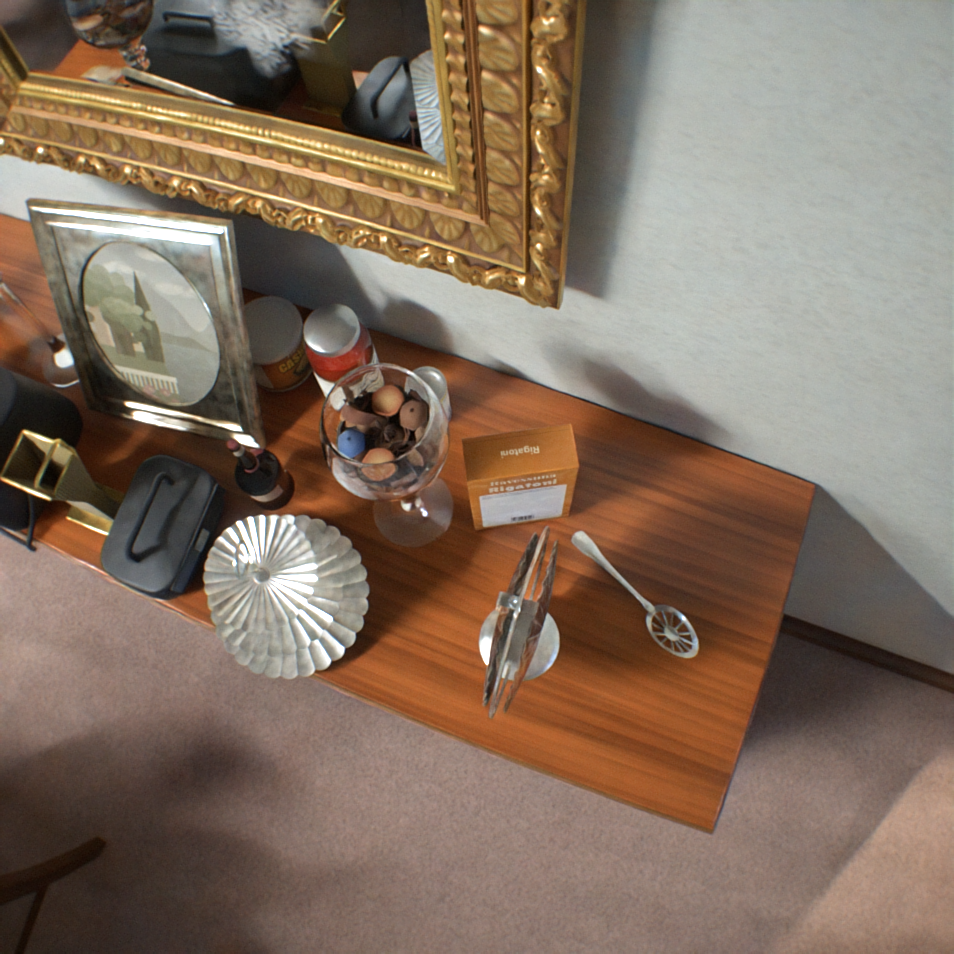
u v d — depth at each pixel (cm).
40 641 176.8
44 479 100.0
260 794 164.2
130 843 160.5
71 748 168.0
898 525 108.0
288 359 107.3
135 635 177.0
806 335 78.6
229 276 90.3
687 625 99.5
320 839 160.7
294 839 160.8
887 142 52.9
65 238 91.9
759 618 100.4
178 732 169.1
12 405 95.9
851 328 74.4
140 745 168.2
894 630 149.1
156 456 104.2
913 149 52.3
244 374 100.9
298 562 90.4
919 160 52.9
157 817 162.6
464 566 104.3
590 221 76.4
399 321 112.4
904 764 160.8
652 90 58.2
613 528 105.3
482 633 100.7
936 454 87.5
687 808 92.7
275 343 106.0
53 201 88.5
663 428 110.9
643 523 105.4
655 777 94.2
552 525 105.7
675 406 103.8
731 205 66.4
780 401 92.1
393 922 154.3
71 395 115.1
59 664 174.9
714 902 153.2
